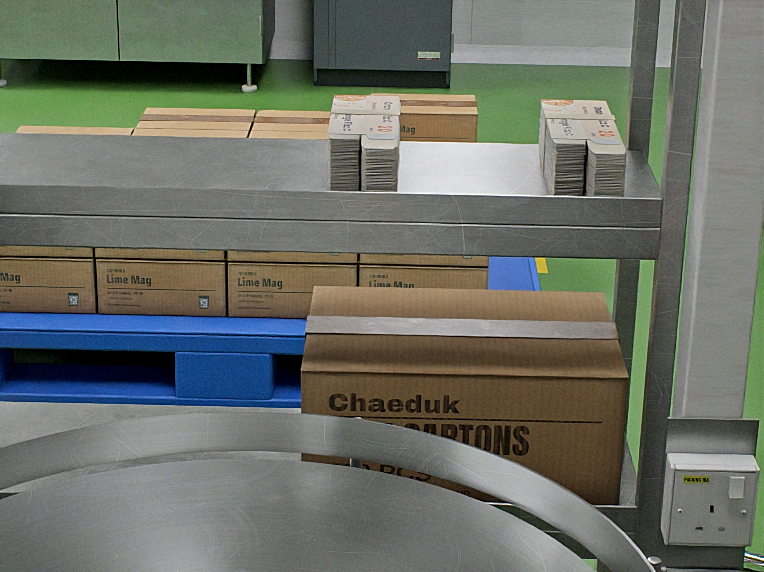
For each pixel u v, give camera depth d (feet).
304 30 18.712
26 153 5.972
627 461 6.231
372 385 5.630
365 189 5.479
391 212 5.323
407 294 6.276
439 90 17.464
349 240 5.360
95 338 9.940
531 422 5.670
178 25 16.853
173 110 11.889
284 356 10.859
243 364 9.987
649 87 6.064
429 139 12.023
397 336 5.892
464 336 5.904
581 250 5.360
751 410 10.212
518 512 5.709
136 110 16.501
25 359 10.737
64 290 10.121
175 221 5.346
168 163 5.889
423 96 12.388
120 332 9.925
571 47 18.730
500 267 11.083
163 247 5.379
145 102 16.794
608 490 5.761
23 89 17.195
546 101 6.020
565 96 17.326
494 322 6.022
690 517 5.302
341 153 5.538
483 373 5.607
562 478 5.747
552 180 5.596
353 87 17.517
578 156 5.536
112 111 16.450
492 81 17.870
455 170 5.872
